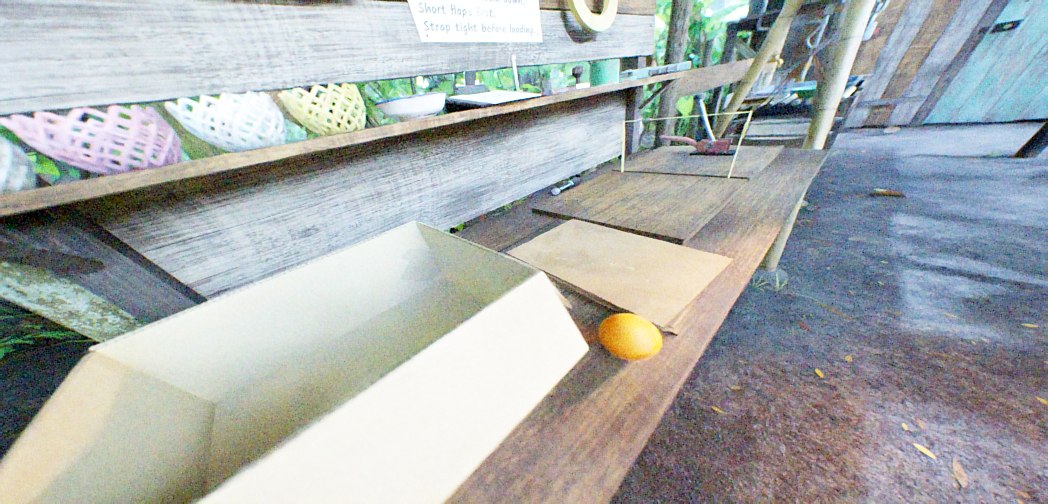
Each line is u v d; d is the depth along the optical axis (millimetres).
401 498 173
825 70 1252
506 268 294
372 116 1585
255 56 365
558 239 551
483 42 557
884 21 2622
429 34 486
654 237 513
